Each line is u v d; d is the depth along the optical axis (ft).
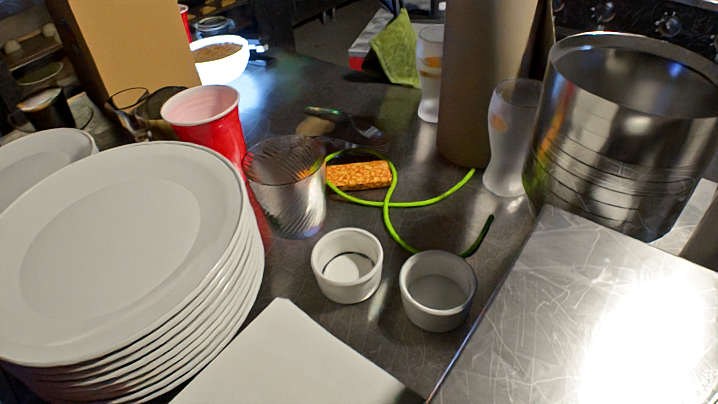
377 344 1.197
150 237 1.191
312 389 0.982
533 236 0.786
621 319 0.636
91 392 0.924
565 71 1.189
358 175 1.730
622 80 1.218
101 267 1.107
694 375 0.549
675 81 1.116
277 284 1.380
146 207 1.295
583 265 0.725
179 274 1.062
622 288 0.681
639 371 0.566
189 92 1.686
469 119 1.653
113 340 0.881
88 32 1.756
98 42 1.810
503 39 1.416
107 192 1.364
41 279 1.077
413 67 2.467
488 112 1.516
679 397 0.528
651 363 0.573
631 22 4.336
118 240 1.186
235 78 2.631
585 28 4.694
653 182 0.927
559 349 0.607
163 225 1.228
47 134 1.835
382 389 0.975
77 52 2.013
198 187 1.343
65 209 1.306
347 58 9.848
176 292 0.991
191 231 1.203
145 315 0.942
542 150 1.120
